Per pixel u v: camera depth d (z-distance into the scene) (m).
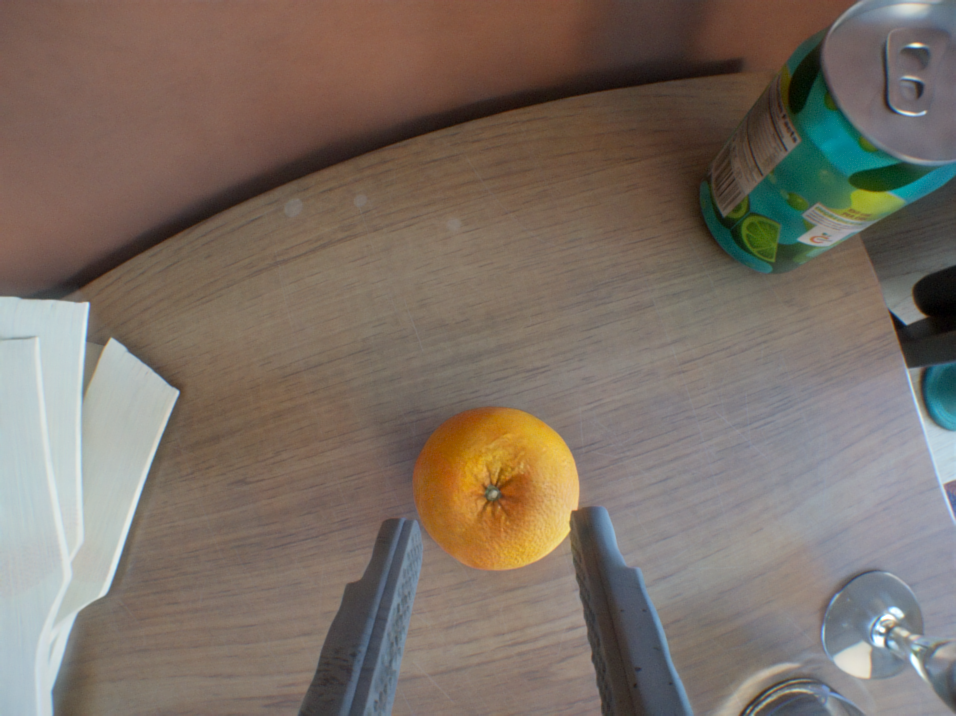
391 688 0.105
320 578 0.217
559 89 0.258
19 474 0.196
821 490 0.211
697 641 0.206
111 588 0.220
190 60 0.152
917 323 0.420
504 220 0.231
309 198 0.237
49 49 0.129
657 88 0.237
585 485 0.217
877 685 0.197
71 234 0.217
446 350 0.226
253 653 0.214
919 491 0.207
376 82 0.211
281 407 0.226
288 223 0.236
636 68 0.249
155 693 0.212
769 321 0.221
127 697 0.212
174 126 0.183
